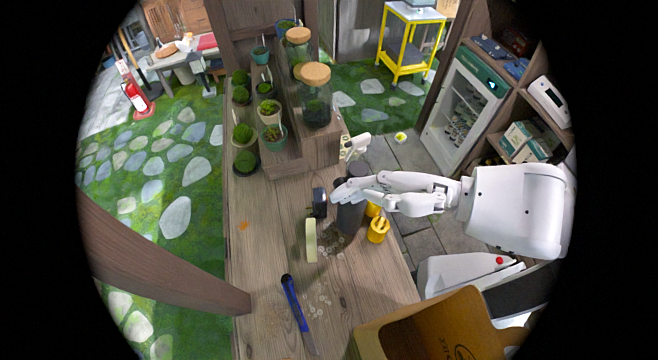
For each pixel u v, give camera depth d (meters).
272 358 0.510
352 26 2.428
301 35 0.688
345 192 0.308
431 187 0.249
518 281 0.633
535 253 0.195
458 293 0.352
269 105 0.759
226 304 0.418
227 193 0.769
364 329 0.392
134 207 1.662
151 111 2.254
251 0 0.960
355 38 2.553
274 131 0.715
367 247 0.664
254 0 0.963
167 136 2.091
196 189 1.757
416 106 2.293
